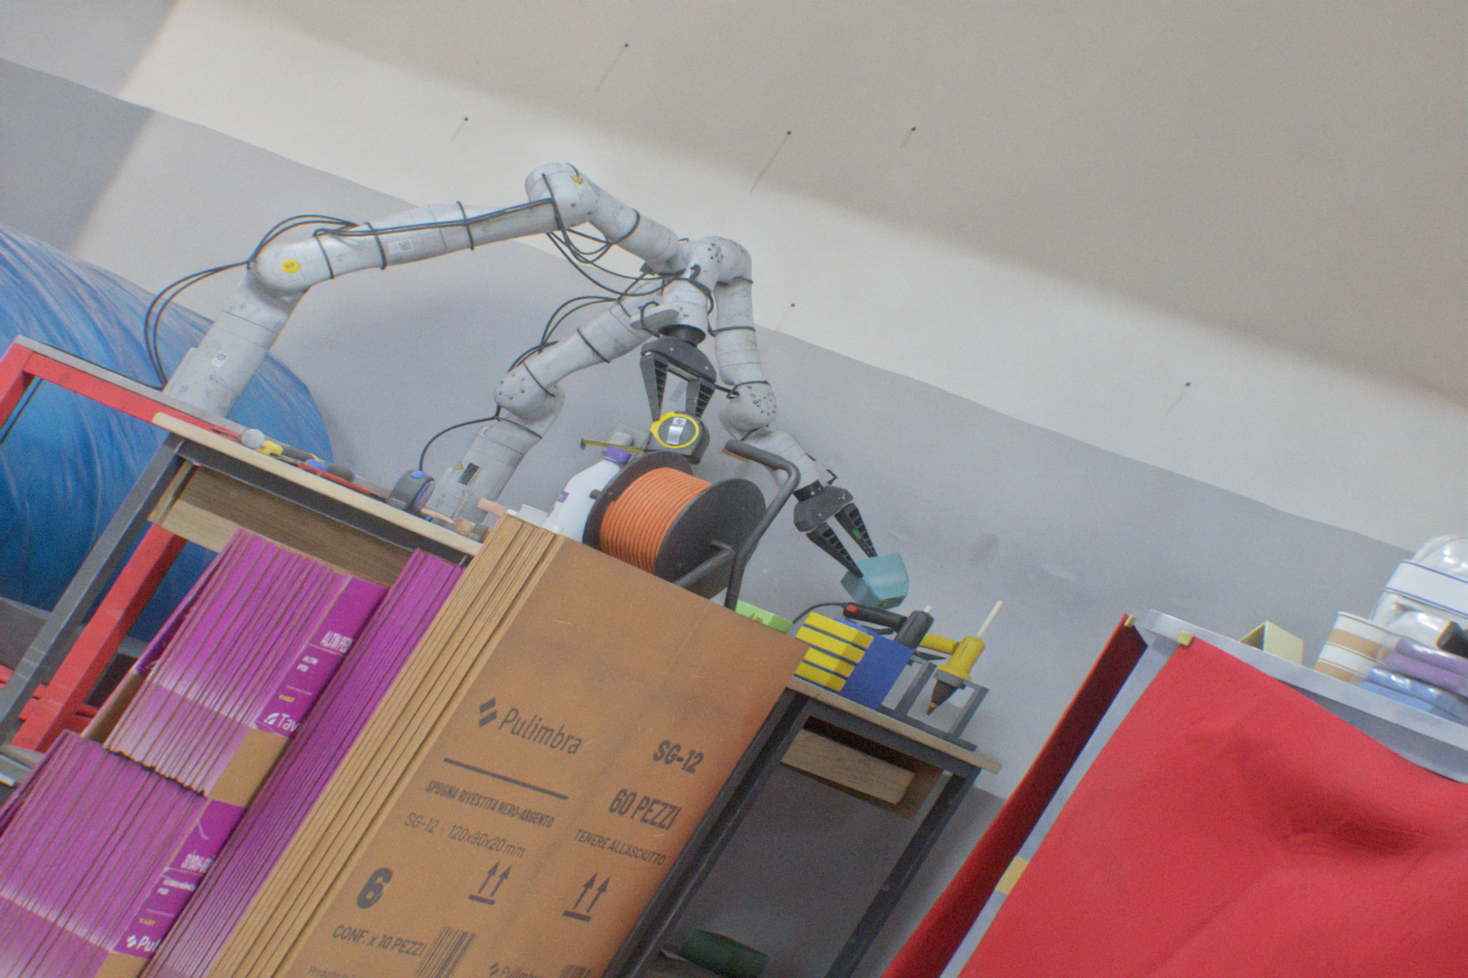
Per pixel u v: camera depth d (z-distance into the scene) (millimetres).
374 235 5277
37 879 3758
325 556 4790
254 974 3660
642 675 3915
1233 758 3627
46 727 5050
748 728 4154
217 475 4909
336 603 3716
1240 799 3623
